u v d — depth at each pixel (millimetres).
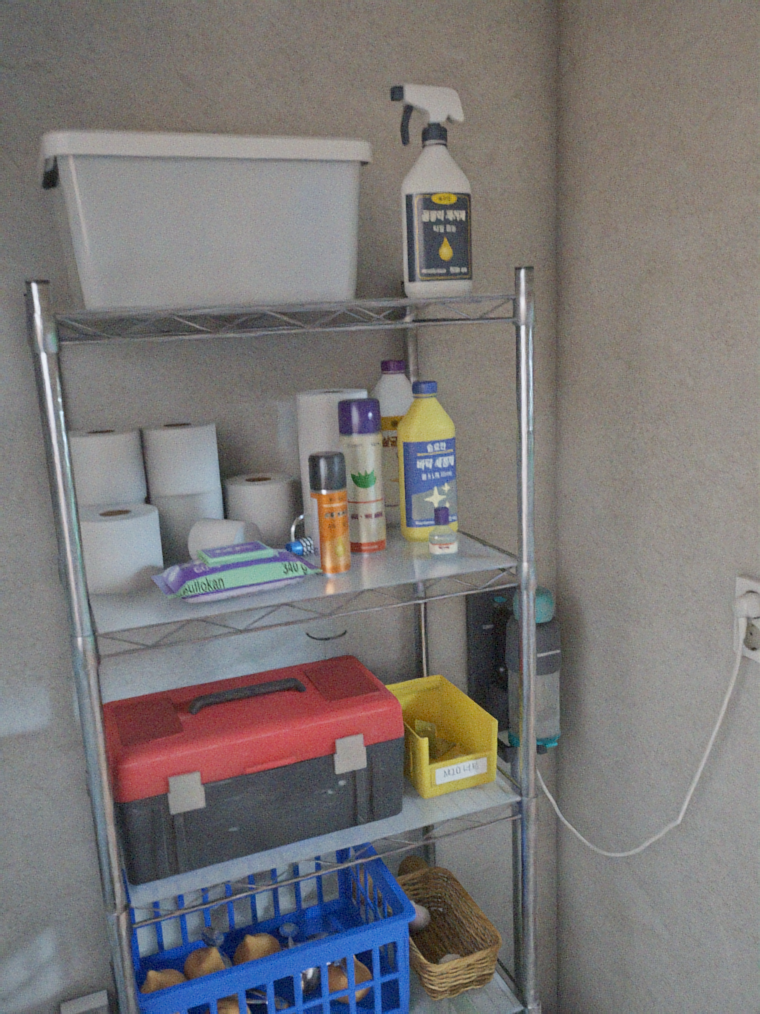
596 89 1445
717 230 1238
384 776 1237
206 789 1137
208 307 997
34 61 1243
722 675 1340
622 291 1446
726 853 1383
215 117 1346
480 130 1509
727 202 1215
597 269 1501
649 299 1387
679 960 1531
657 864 1554
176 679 1494
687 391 1333
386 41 1421
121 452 1240
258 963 1230
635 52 1349
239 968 1222
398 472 1344
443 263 1170
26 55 1238
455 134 1494
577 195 1527
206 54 1324
